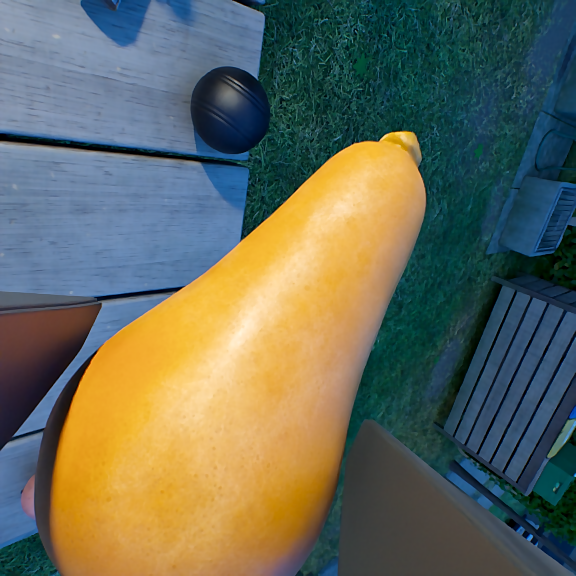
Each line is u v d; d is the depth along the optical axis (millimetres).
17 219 325
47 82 301
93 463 62
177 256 432
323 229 84
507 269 3109
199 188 415
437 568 58
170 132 374
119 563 60
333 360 79
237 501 63
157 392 66
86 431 65
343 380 82
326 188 89
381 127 1604
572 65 2414
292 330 75
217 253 463
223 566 62
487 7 1716
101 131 337
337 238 83
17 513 437
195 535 61
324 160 1472
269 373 71
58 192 336
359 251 84
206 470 62
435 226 2165
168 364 69
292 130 1339
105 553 60
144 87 344
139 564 60
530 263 3370
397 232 89
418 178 97
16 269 339
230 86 329
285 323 75
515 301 2920
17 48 283
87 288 384
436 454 4040
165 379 67
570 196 2837
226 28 368
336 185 89
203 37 358
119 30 317
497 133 2207
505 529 59
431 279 2421
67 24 295
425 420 3403
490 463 3234
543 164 2778
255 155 1287
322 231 84
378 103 1535
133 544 59
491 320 3071
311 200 88
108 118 337
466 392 3304
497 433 3149
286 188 1424
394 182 90
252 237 89
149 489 60
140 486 60
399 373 2625
